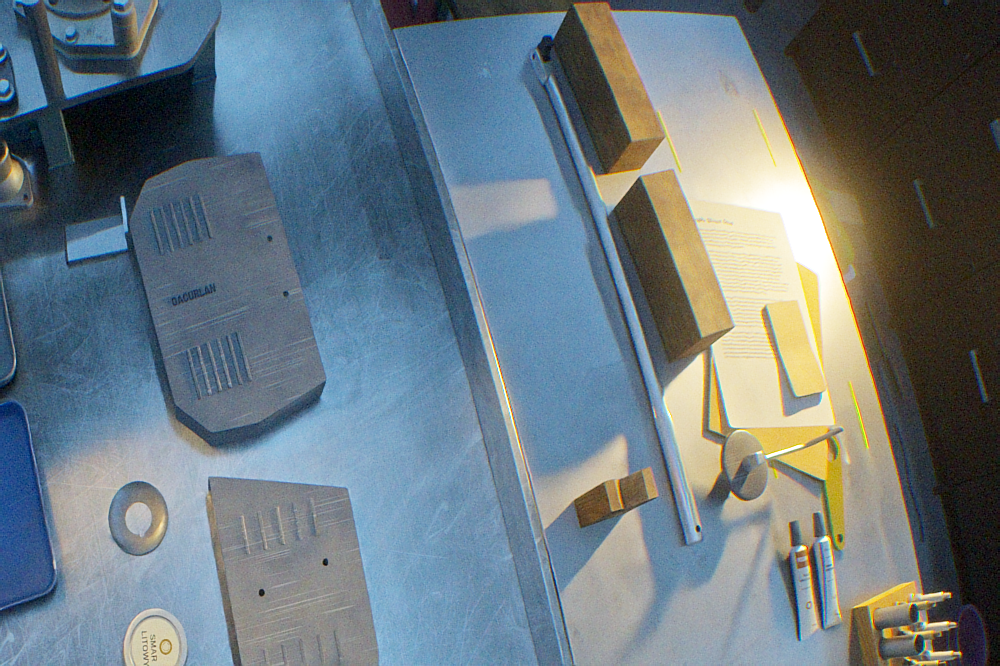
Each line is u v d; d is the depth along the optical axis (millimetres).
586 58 801
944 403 1581
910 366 1722
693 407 832
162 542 804
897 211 1558
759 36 1786
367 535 807
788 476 830
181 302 778
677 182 775
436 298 823
